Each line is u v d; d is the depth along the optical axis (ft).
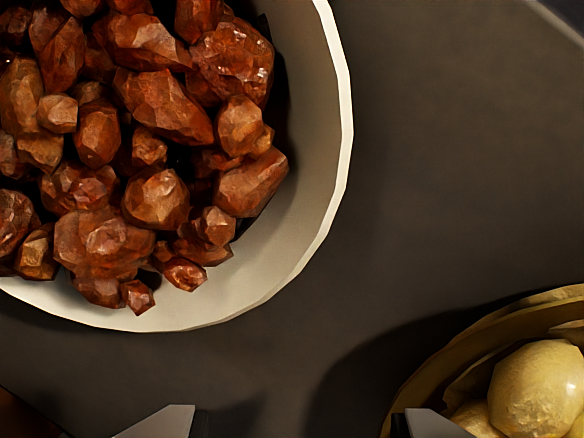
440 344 0.477
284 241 0.419
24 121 0.369
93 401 0.602
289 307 0.497
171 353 0.550
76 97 0.390
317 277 0.479
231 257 0.446
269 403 0.546
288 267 0.419
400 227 0.445
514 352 0.420
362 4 0.388
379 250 0.456
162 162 0.402
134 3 0.351
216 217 0.392
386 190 0.436
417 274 0.457
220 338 0.529
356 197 0.444
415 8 0.381
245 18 0.393
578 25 0.368
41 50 0.375
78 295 0.487
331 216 0.396
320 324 0.497
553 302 0.392
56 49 0.359
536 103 0.386
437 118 0.406
